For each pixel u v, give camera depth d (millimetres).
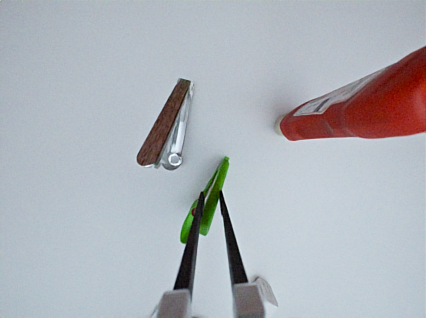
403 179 256
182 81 179
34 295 244
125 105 205
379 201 260
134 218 234
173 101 159
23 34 183
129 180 223
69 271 241
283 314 289
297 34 205
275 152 232
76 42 188
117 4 184
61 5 180
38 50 187
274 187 242
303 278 278
